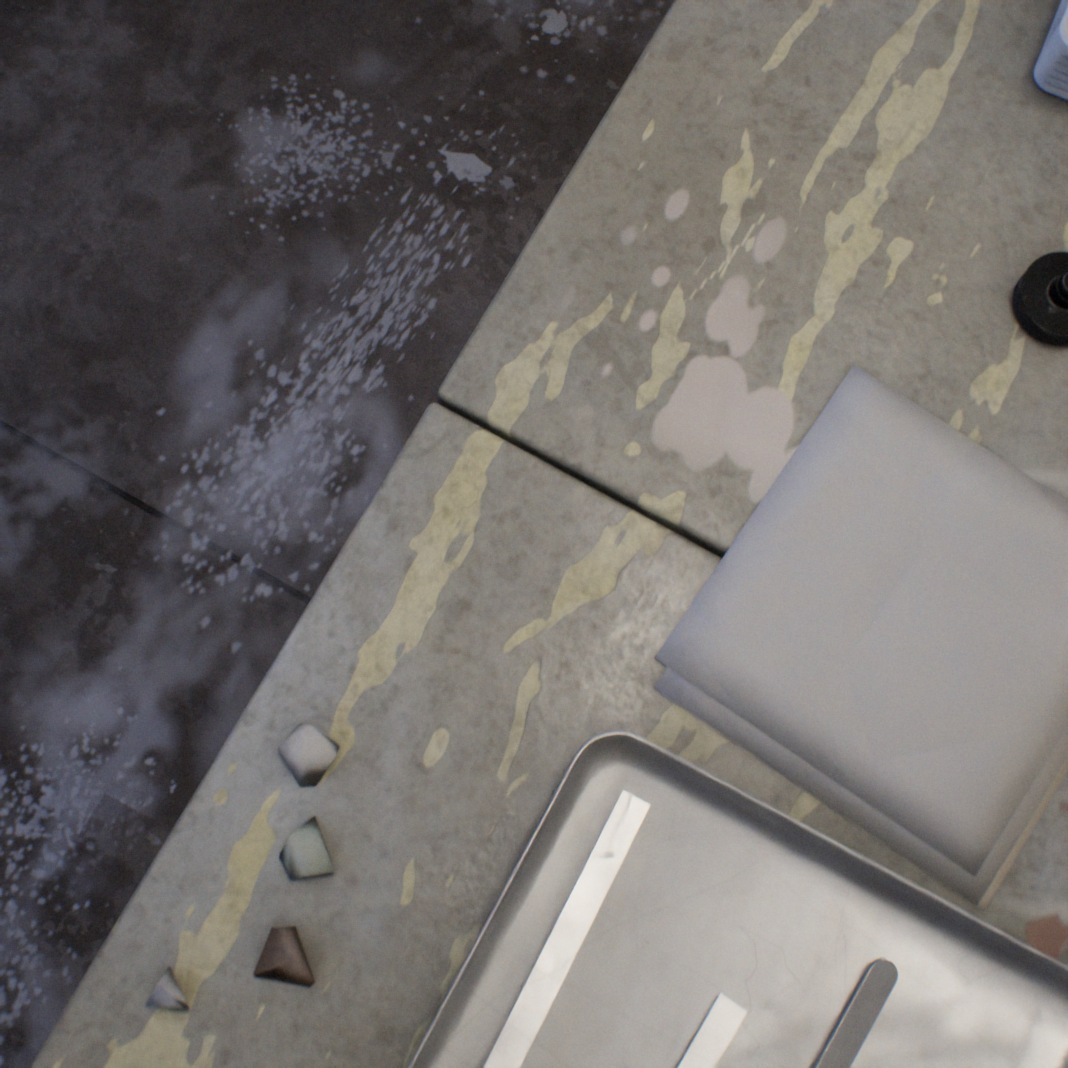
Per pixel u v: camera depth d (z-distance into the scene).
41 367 1.410
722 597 0.417
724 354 0.433
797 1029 0.390
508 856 0.403
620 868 0.400
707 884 0.399
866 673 0.411
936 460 0.424
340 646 0.416
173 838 0.405
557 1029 0.391
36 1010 1.280
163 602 1.358
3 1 1.498
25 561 1.369
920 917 0.396
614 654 0.414
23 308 1.424
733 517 0.423
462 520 0.423
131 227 1.441
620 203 0.444
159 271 1.430
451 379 0.433
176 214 1.443
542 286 0.439
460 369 0.433
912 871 0.400
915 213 0.443
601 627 0.416
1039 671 0.411
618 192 0.445
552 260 0.441
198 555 1.368
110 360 1.411
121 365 1.410
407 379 1.403
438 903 0.400
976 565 0.418
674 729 0.410
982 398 0.430
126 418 1.398
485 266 1.427
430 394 1.399
